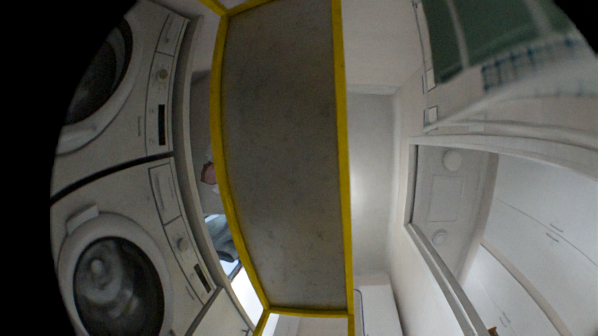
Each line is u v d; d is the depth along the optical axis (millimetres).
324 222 551
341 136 427
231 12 232
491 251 1772
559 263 677
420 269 1327
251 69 365
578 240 487
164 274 316
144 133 245
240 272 1827
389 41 693
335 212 538
